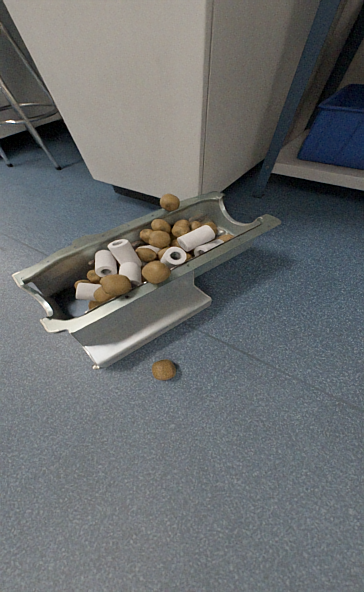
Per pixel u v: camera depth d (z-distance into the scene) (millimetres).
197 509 294
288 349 419
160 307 418
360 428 339
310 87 660
